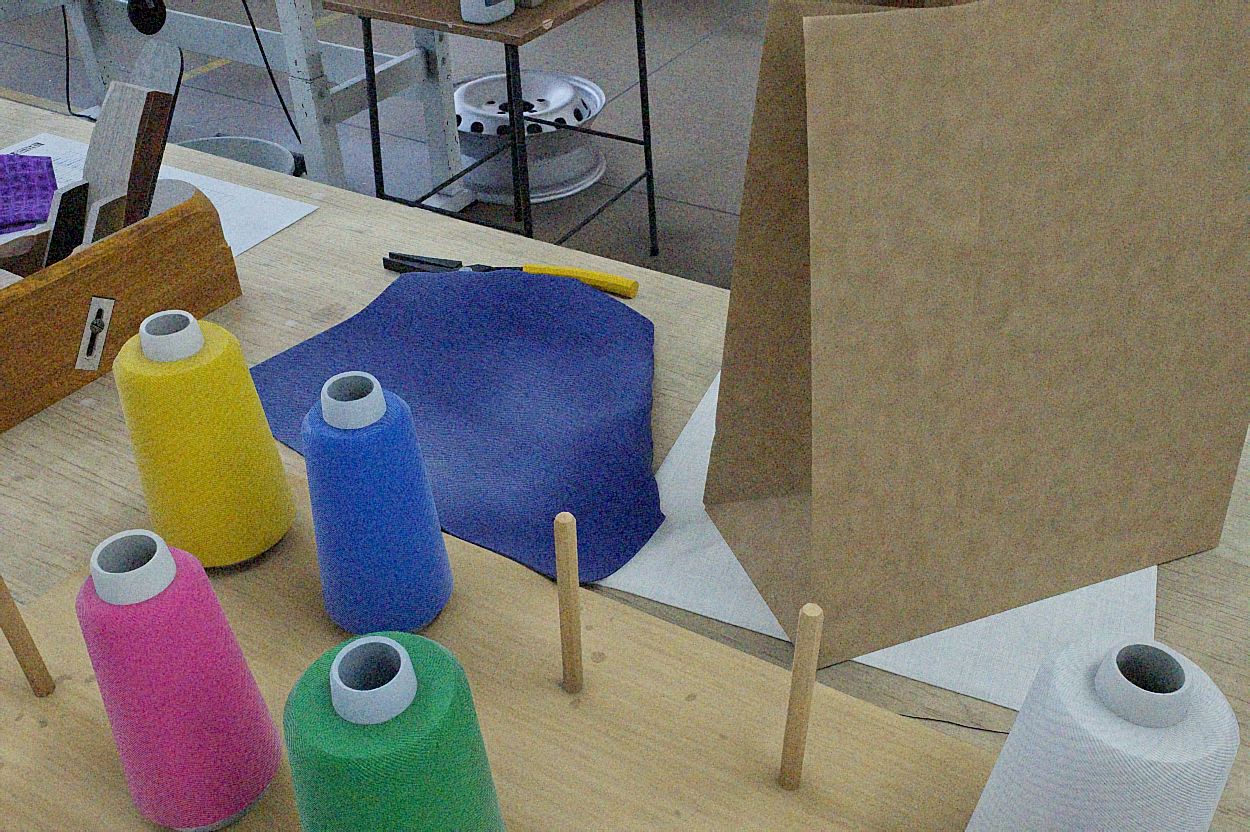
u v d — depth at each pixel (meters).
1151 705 0.289
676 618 0.490
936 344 0.412
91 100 3.185
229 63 3.436
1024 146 0.390
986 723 0.444
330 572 0.434
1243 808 0.414
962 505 0.453
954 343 0.414
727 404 0.495
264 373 0.645
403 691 0.297
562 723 0.423
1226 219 0.431
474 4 1.727
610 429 0.575
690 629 0.485
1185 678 0.294
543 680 0.440
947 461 0.439
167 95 0.635
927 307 0.403
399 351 0.663
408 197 2.673
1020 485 0.459
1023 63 0.377
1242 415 0.486
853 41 0.357
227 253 0.699
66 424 0.609
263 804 0.396
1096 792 0.295
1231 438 0.491
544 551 0.519
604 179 2.748
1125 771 0.287
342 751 0.289
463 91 2.714
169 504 0.461
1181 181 0.418
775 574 0.496
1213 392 0.473
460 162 2.544
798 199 0.421
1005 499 0.460
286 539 0.507
